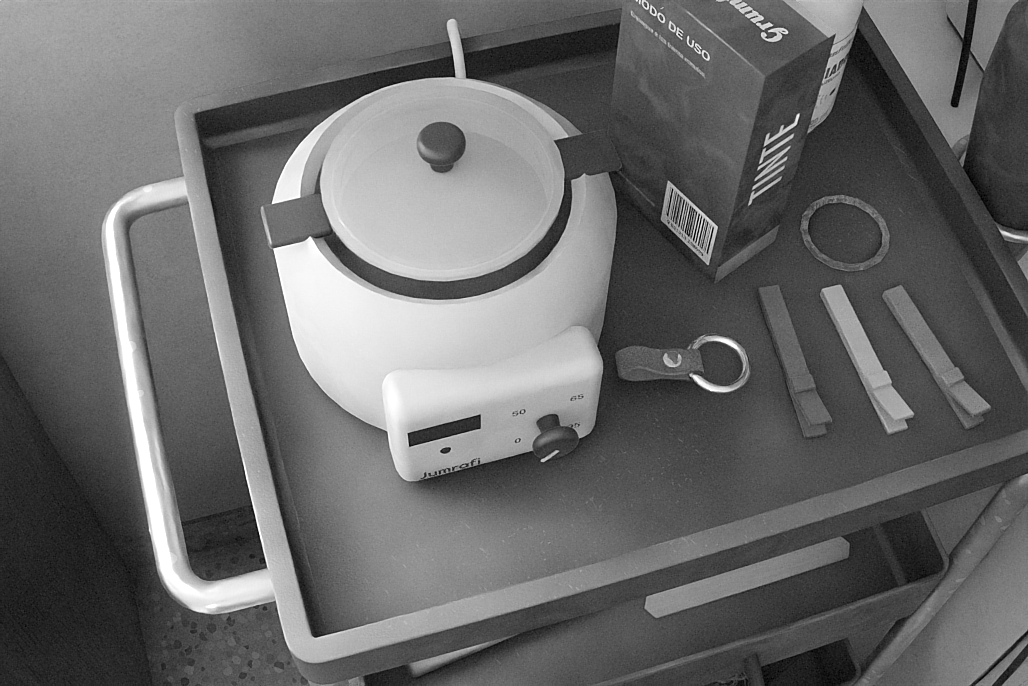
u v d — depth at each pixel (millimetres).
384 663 594
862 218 748
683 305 710
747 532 612
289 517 632
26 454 1041
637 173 717
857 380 691
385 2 870
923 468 634
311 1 847
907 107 760
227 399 1216
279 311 695
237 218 726
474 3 897
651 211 728
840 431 674
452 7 894
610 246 622
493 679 833
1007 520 750
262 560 1451
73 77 828
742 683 1039
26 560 940
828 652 1062
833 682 1066
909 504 645
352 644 573
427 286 593
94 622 1140
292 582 587
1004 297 705
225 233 719
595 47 795
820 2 674
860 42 796
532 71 792
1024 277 698
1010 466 651
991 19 873
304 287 597
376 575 621
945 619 1080
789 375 683
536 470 654
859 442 671
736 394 683
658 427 671
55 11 777
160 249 1006
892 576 883
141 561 1427
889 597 806
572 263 601
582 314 619
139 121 884
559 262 597
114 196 938
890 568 886
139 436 635
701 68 614
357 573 621
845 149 775
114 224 701
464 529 636
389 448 657
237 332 655
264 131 758
